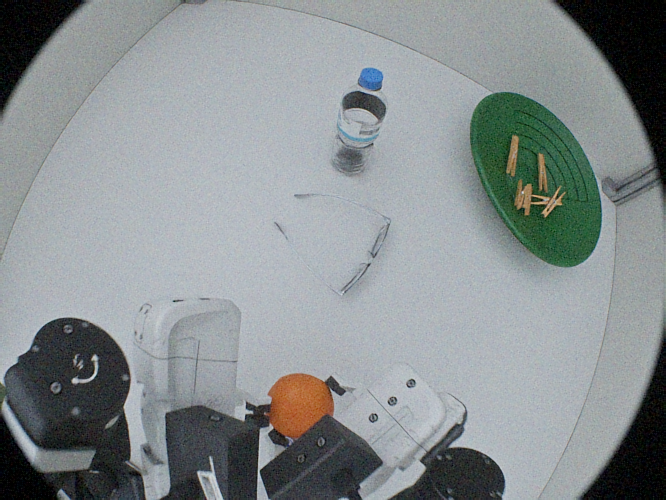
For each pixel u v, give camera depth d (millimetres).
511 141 508
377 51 572
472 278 487
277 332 454
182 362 200
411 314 470
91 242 458
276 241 479
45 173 476
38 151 449
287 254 476
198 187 487
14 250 439
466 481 141
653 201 395
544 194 531
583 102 424
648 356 315
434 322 470
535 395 454
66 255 449
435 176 518
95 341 130
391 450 215
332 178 503
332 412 292
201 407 171
